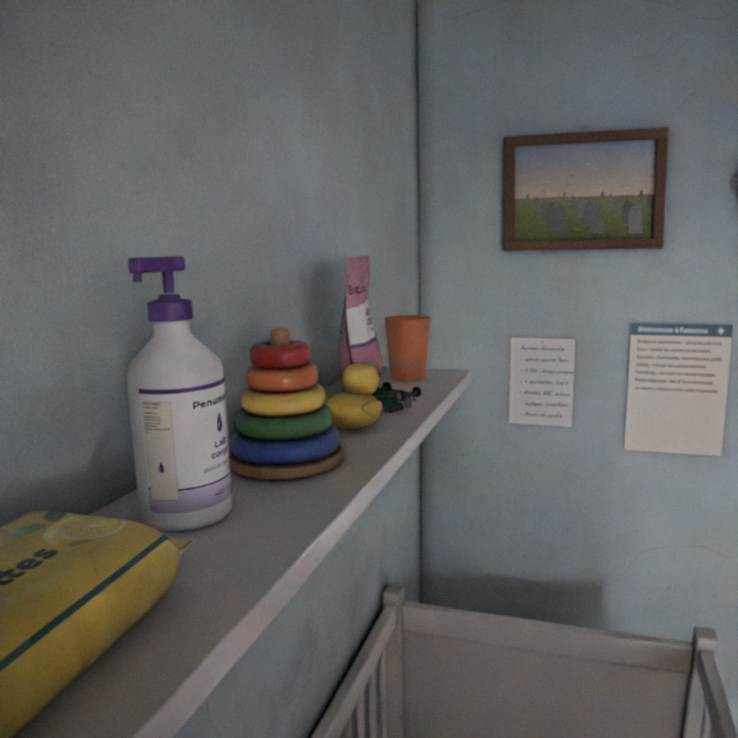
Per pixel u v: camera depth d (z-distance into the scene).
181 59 0.595
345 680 1.077
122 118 0.522
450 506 1.604
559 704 1.255
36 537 0.338
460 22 1.378
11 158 0.419
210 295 0.665
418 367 0.985
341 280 1.030
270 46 0.763
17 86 0.419
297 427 0.567
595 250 1.379
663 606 1.475
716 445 1.366
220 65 0.660
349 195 1.049
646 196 1.319
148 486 0.456
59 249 0.465
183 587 0.385
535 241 1.401
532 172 1.384
